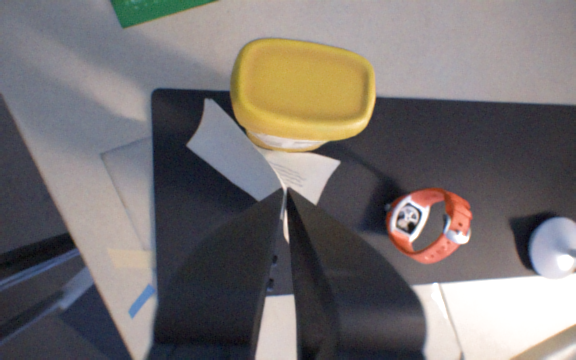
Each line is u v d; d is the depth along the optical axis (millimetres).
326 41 249
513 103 280
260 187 184
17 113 214
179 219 235
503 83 280
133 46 224
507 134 281
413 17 261
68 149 221
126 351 705
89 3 217
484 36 273
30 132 216
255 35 239
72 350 916
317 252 61
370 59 256
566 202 297
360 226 261
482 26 272
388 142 261
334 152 253
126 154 228
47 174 220
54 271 893
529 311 302
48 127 218
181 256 237
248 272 50
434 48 266
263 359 257
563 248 274
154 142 228
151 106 226
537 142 287
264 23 239
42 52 214
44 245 382
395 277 54
